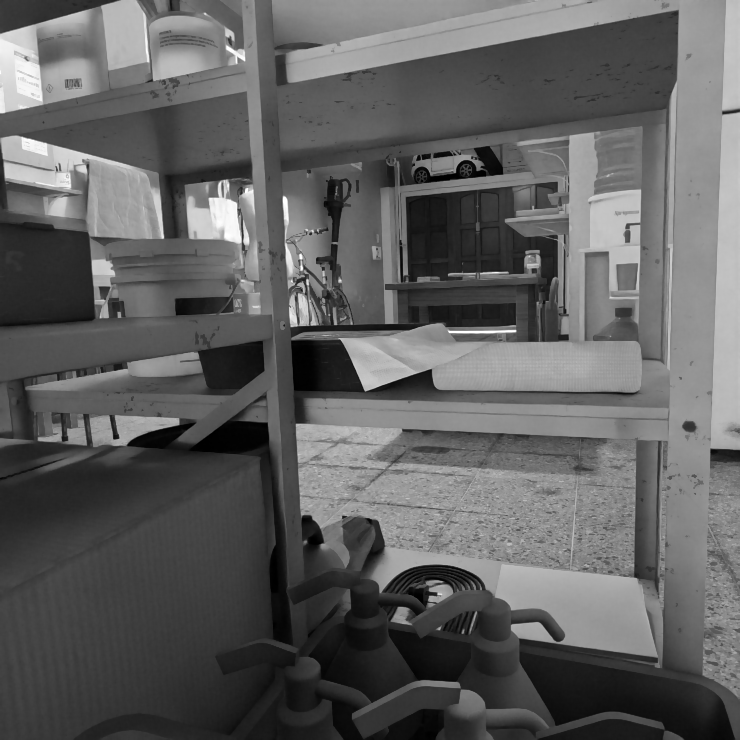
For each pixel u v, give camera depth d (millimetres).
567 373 617
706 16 489
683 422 536
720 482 1676
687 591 553
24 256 556
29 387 858
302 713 421
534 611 513
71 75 831
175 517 492
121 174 3527
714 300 514
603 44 612
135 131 854
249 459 609
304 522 849
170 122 818
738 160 1747
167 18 814
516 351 640
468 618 840
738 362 1816
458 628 816
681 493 544
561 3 529
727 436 1854
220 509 551
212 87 667
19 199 3027
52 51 832
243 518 587
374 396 665
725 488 1625
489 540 1348
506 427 598
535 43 603
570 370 616
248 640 597
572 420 574
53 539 418
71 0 646
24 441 732
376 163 8001
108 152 965
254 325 571
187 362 916
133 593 446
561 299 7695
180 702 498
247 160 1058
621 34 590
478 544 1329
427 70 665
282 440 619
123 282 899
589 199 2296
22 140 3025
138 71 3342
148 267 885
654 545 933
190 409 738
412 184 9003
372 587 544
